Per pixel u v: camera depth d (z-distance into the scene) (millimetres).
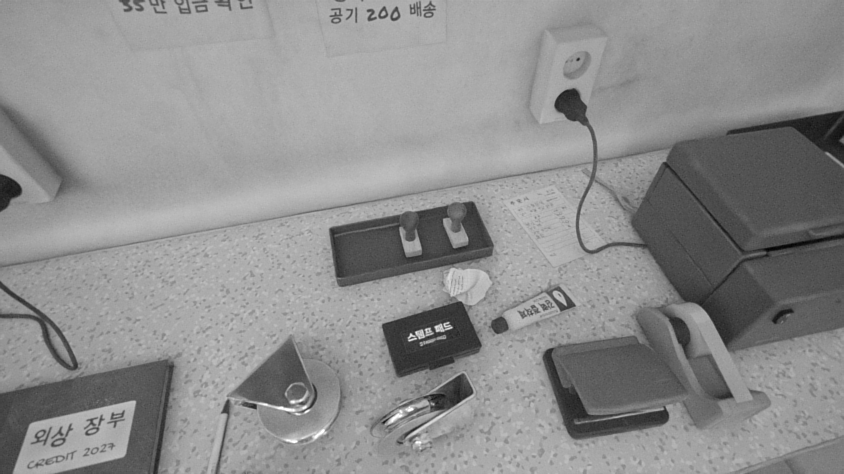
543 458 459
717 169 519
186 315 569
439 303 582
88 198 575
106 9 425
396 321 544
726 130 808
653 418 470
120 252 636
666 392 432
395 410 410
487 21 533
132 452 444
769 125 745
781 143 552
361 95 564
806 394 504
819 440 472
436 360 511
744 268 478
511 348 540
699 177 522
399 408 410
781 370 523
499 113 643
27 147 494
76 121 497
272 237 657
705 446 467
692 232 547
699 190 525
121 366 523
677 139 792
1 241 590
